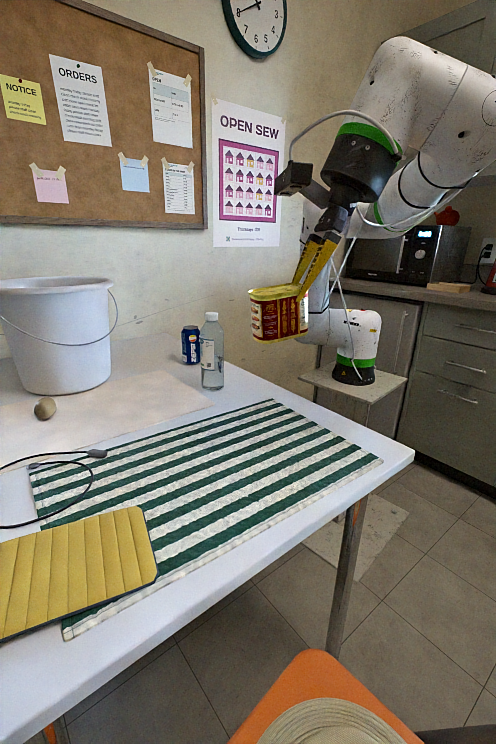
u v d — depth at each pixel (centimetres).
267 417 81.8
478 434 158.4
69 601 39.7
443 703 92.8
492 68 147.6
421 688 95.7
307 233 95.8
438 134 49.2
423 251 170.4
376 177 50.7
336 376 127.5
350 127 50.0
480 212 188.1
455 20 153.2
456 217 182.8
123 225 126.7
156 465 64.1
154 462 65.0
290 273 188.7
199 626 109.5
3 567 43.5
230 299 169.1
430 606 116.9
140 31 112.8
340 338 119.6
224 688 94.8
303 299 57.9
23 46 97.6
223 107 138.8
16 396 90.8
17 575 42.5
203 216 145.1
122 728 86.9
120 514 52.0
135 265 136.0
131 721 88.2
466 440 163.0
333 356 211.5
